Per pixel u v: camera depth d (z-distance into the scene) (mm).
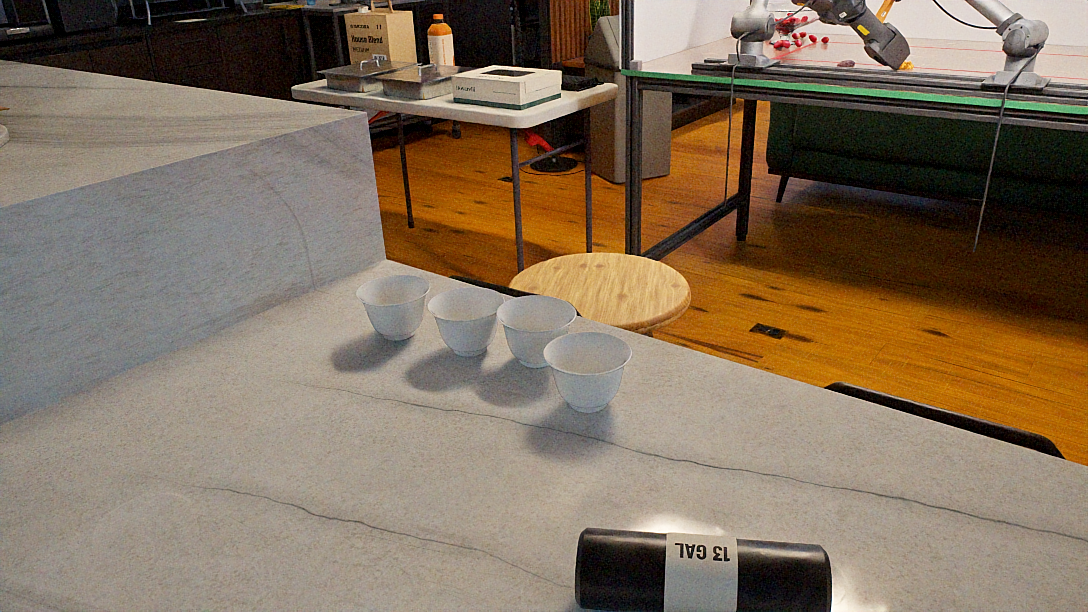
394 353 942
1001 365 2513
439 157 5031
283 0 5242
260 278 1043
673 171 4555
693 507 677
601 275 1534
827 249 3426
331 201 1105
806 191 4141
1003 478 693
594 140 4468
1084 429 2191
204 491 722
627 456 745
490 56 6067
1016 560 606
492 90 2717
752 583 534
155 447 787
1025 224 3601
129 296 910
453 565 627
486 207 4111
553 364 815
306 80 4867
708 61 2437
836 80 2159
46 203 817
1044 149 3164
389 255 3565
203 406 853
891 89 2084
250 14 4536
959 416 851
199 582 620
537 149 4884
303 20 4718
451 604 591
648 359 906
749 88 2306
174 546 658
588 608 565
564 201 4148
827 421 782
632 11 2443
